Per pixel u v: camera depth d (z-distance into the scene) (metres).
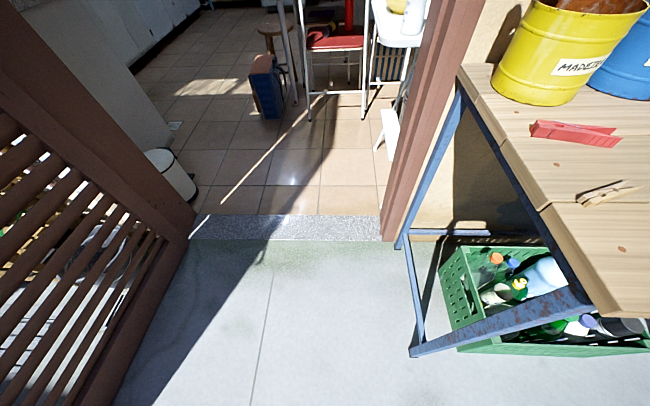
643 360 0.817
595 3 0.354
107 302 0.779
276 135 1.669
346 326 0.923
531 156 0.316
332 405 0.785
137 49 2.319
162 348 0.908
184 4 3.017
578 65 0.329
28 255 0.580
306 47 1.441
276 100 1.677
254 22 3.162
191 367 0.866
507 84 0.391
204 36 2.931
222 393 0.817
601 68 0.389
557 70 0.339
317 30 1.579
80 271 0.710
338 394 0.801
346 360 0.857
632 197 0.269
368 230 1.175
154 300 0.965
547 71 0.345
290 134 1.669
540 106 0.382
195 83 2.196
